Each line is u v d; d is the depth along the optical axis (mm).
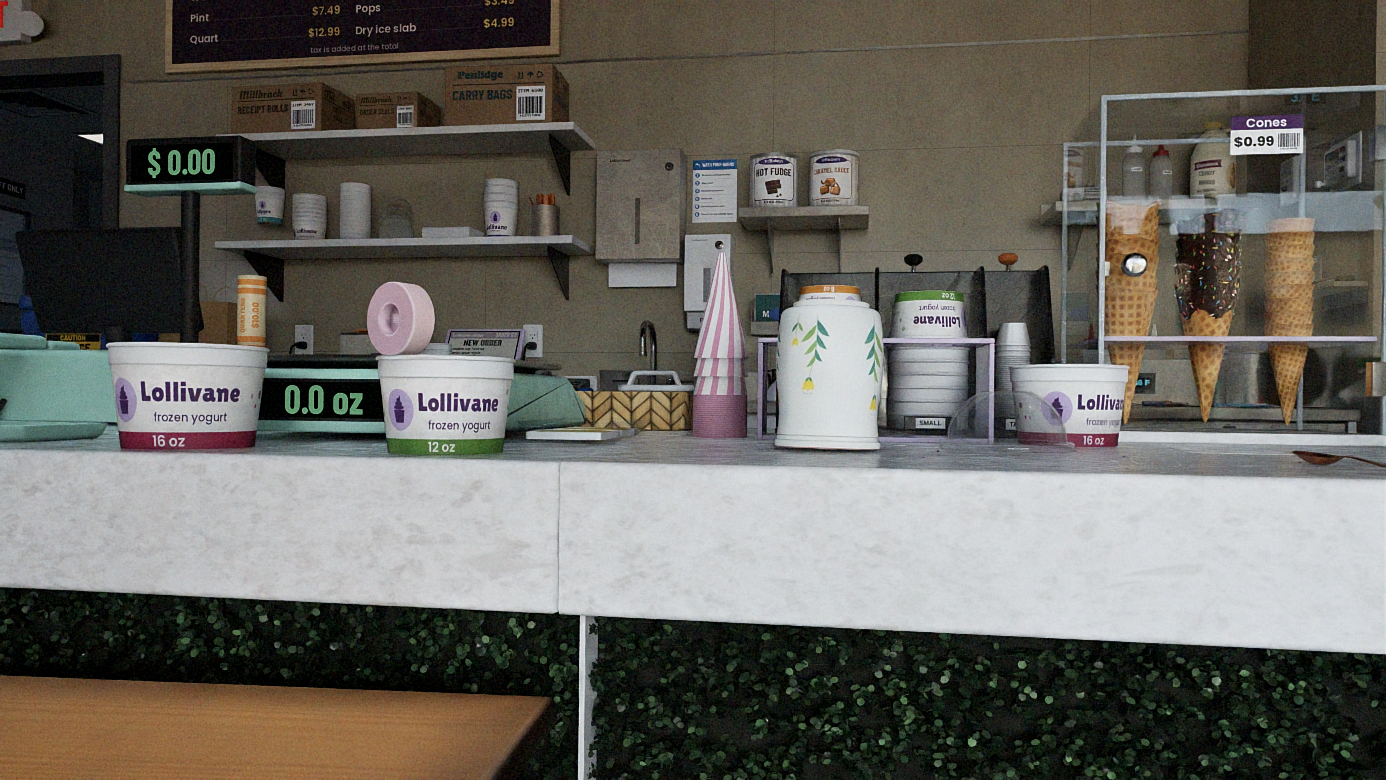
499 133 3129
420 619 717
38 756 495
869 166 3178
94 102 6077
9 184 4354
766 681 679
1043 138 3091
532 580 631
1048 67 3088
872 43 3177
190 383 705
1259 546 561
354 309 3469
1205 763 621
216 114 3557
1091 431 913
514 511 633
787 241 3221
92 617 777
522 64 3127
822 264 3202
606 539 623
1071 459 715
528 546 632
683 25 3278
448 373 671
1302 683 613
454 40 3377
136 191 1214
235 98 3298
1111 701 649
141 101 3606
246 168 1201
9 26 3639
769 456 711
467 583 638
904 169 3160
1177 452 836
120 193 3620
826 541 601
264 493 662
